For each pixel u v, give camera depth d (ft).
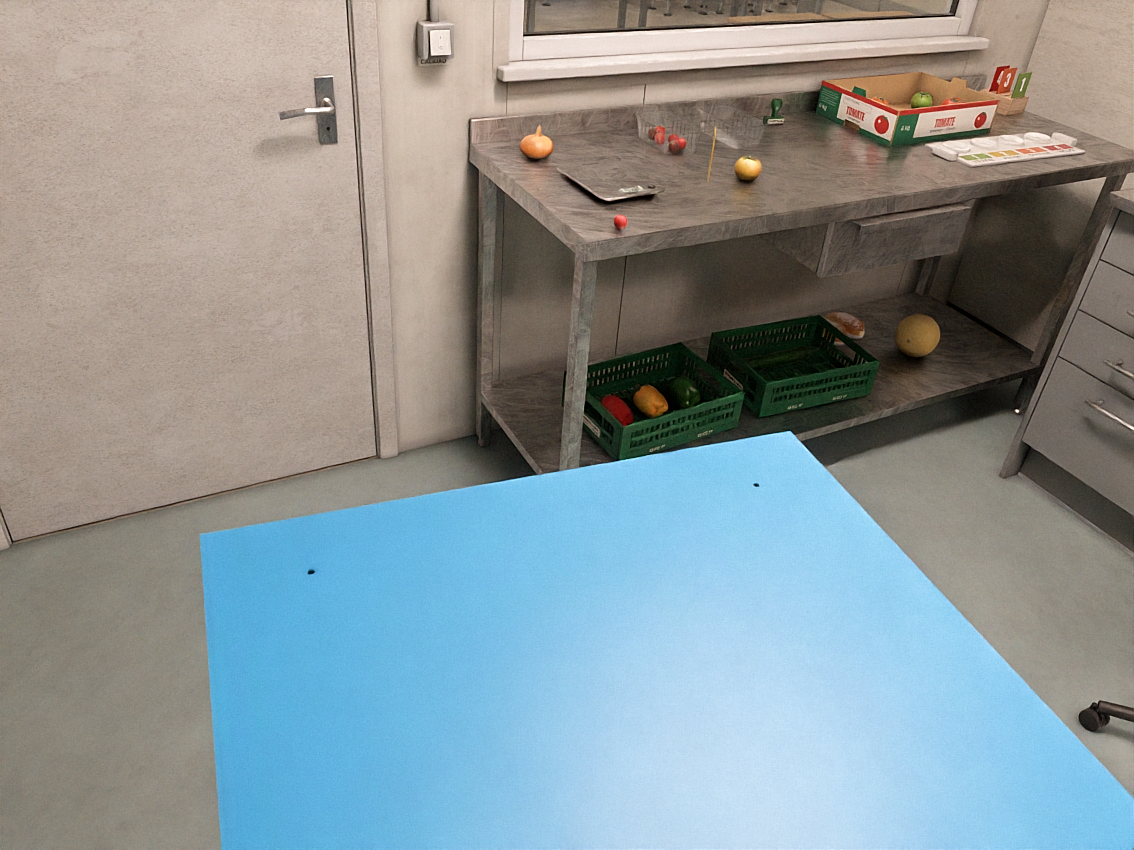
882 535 3.231
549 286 8.641
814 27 8.548
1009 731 2.579
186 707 6.362
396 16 6.679
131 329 7.024
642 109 8.006
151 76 6.161
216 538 2.991
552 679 2.617
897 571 3.085
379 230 7.478
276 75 6.523
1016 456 9.062
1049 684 7.061
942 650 2.809
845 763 2.456
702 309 9.742
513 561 2.998
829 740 2.513
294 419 8.137
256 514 8.018
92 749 6.048
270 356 7.694
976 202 10.896
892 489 8.934
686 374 8.910
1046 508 8.856
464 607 2.819
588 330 6.590
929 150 8.150
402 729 2.448
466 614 2.796
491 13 6.990
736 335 9.218
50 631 6.819
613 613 2.841
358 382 8.239
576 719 2.512
